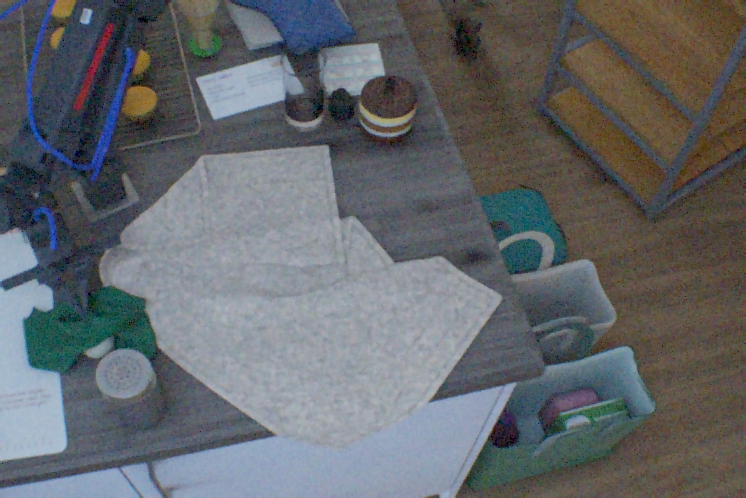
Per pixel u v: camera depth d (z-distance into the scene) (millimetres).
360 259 1333
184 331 1266
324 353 1255
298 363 1247
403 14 2841
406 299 1294
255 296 1272
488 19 2842
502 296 1313
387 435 1432
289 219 1355
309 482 1574
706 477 2092
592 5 2235
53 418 1195
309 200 1383
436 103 1493
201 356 1247
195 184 1381
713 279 2378
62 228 1139
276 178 1402
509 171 2538
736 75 2133
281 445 1347
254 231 1336
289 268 1322
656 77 2133
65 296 1204
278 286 1306
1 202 1106
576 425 1916
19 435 1180
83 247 1217
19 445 1173
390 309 1290
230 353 1251
